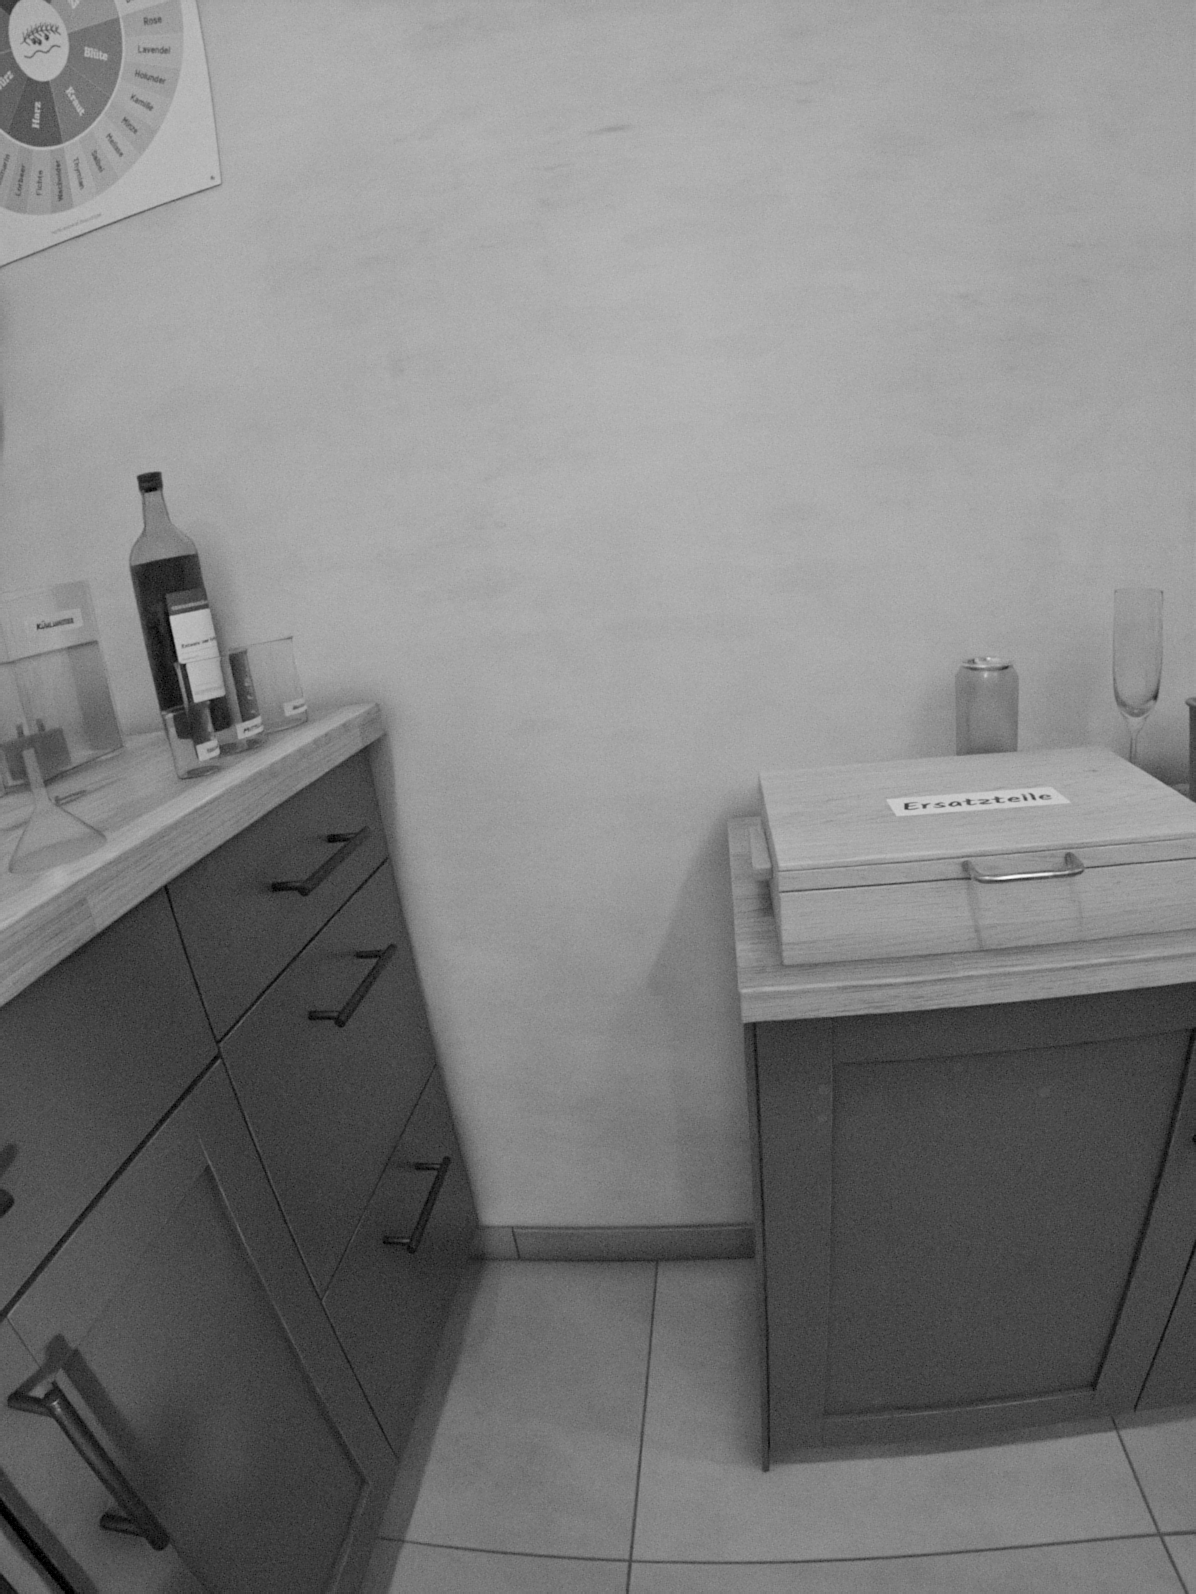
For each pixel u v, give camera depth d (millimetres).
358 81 740
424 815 1030
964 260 755
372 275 819
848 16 675
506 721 979
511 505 895
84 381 880
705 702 948
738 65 706
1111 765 734
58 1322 417
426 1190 1035
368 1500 744
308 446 891
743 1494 850
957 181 725
